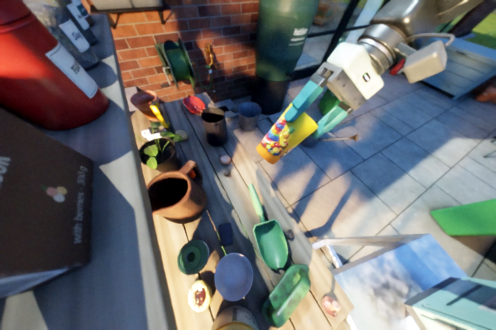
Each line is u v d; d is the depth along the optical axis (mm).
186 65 1190
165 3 1008
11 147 96
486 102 2423
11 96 142
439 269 440
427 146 1798
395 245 495
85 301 103
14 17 122
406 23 159
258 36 1340
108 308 102
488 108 2329
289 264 392
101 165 161
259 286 364
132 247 122
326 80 220
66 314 99
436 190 1468
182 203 294
